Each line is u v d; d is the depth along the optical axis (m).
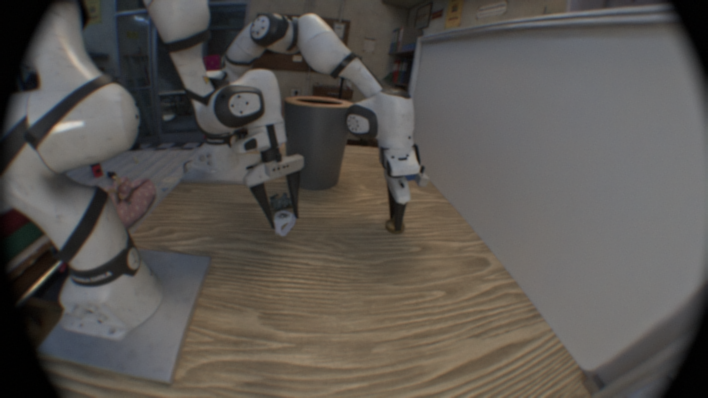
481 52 0.673
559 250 0.415
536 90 0.476
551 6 0.828
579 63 0.339
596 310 0.297
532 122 0.503
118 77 1.990
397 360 0.340
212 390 0.232
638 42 0.210
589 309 0.312
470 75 0.751
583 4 0.548
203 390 0.227
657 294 0.194
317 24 0.509
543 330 0.390
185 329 0.293
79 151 0.156
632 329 0.219
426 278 0.532
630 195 0.261
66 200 0.163
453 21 1.796
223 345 0.303
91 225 0.187
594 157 0.336
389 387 0.294
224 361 0.279
